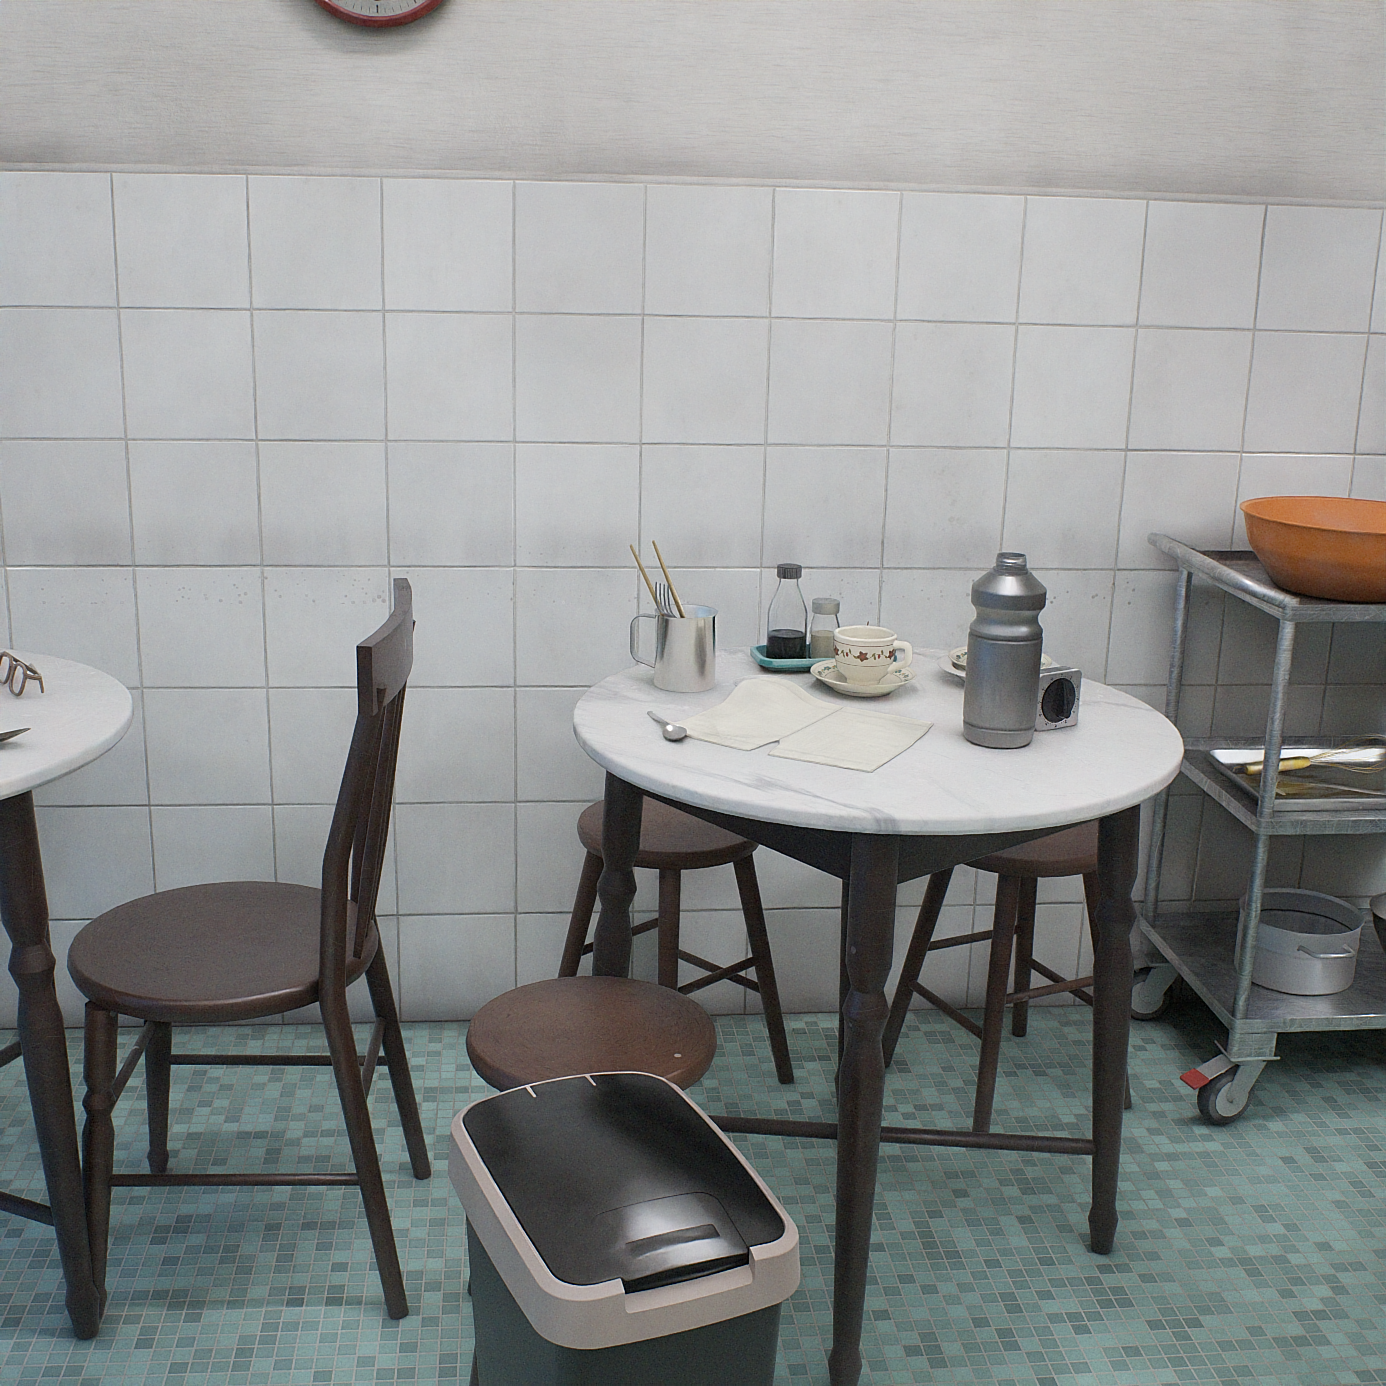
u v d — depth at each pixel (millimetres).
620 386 2674
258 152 2528
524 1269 1455
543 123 2559
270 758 2782
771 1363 1528
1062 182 2663
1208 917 3002
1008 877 2541
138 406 2605
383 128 2537
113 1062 2043
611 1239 1464
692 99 2572
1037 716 2084
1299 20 2631
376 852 2079
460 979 2922
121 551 2663
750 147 2600
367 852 2076
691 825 2616
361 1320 2133
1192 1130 2640
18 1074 2714
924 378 2720
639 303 2642
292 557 2694
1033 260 2686
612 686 2245
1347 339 2774
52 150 2496
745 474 2733
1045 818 1814
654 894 2916
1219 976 2791
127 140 2504
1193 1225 2384
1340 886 3051
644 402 2685
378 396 2639
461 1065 2790
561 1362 1443
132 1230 2306
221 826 2803
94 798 2767
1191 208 2689
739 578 2779
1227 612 2883
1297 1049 2912
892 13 2567
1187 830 2988
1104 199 2672
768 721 2097
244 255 2561
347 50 2502
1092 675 2889
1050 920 3008
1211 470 2812
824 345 2689
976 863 2542
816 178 2623
